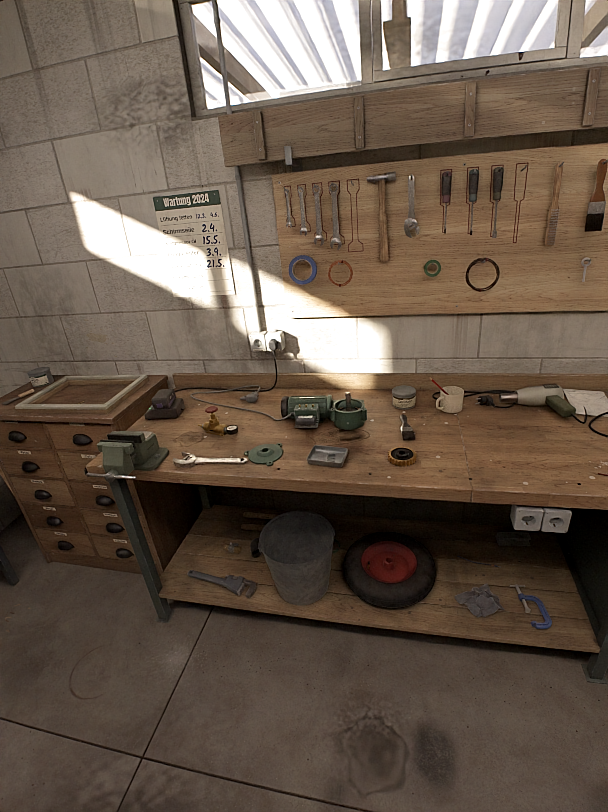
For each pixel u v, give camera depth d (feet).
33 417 5.891
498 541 6.345
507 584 5.667
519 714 4.719
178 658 5.725
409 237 5.111
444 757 4.422
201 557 6.622
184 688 5.344
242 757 4.594
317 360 6.341
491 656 5.362
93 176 5.829
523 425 4.895
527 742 4.460
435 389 5.944
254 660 5.614
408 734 4.658
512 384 5.675
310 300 5.874
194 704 5.155
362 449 4.751
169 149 5.460
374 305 5.715
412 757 4.453
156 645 5.926
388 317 5.829
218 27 4.692
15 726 5.038
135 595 6.750
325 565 5.450
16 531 8.400
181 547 6.855
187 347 6.721
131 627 6.221
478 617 5.273
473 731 4.617
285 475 4.437
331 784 4.301
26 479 6.635
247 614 6.269
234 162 5.042
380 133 4.594
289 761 4.524
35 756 4.724
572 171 4.581
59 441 6.089
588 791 4.010
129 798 4.313
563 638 4.907
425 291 5.493
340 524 7.020
